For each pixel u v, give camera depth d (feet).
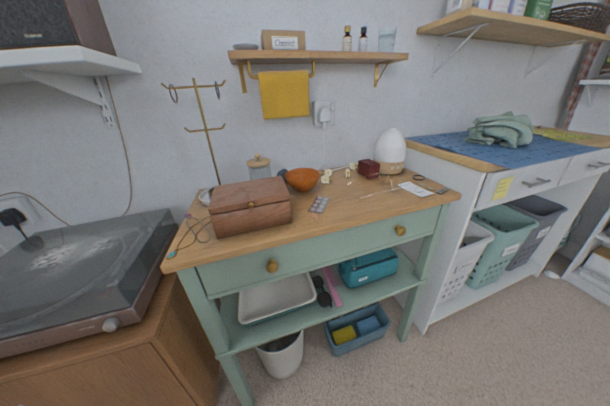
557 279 3.976
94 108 1.849
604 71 3.325
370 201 1.904
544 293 3.726
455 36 2.656
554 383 2.547
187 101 2.073
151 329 1.444
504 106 3.571
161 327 1.509
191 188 2.448
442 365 2.852
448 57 2.573
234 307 2.310
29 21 1.045
